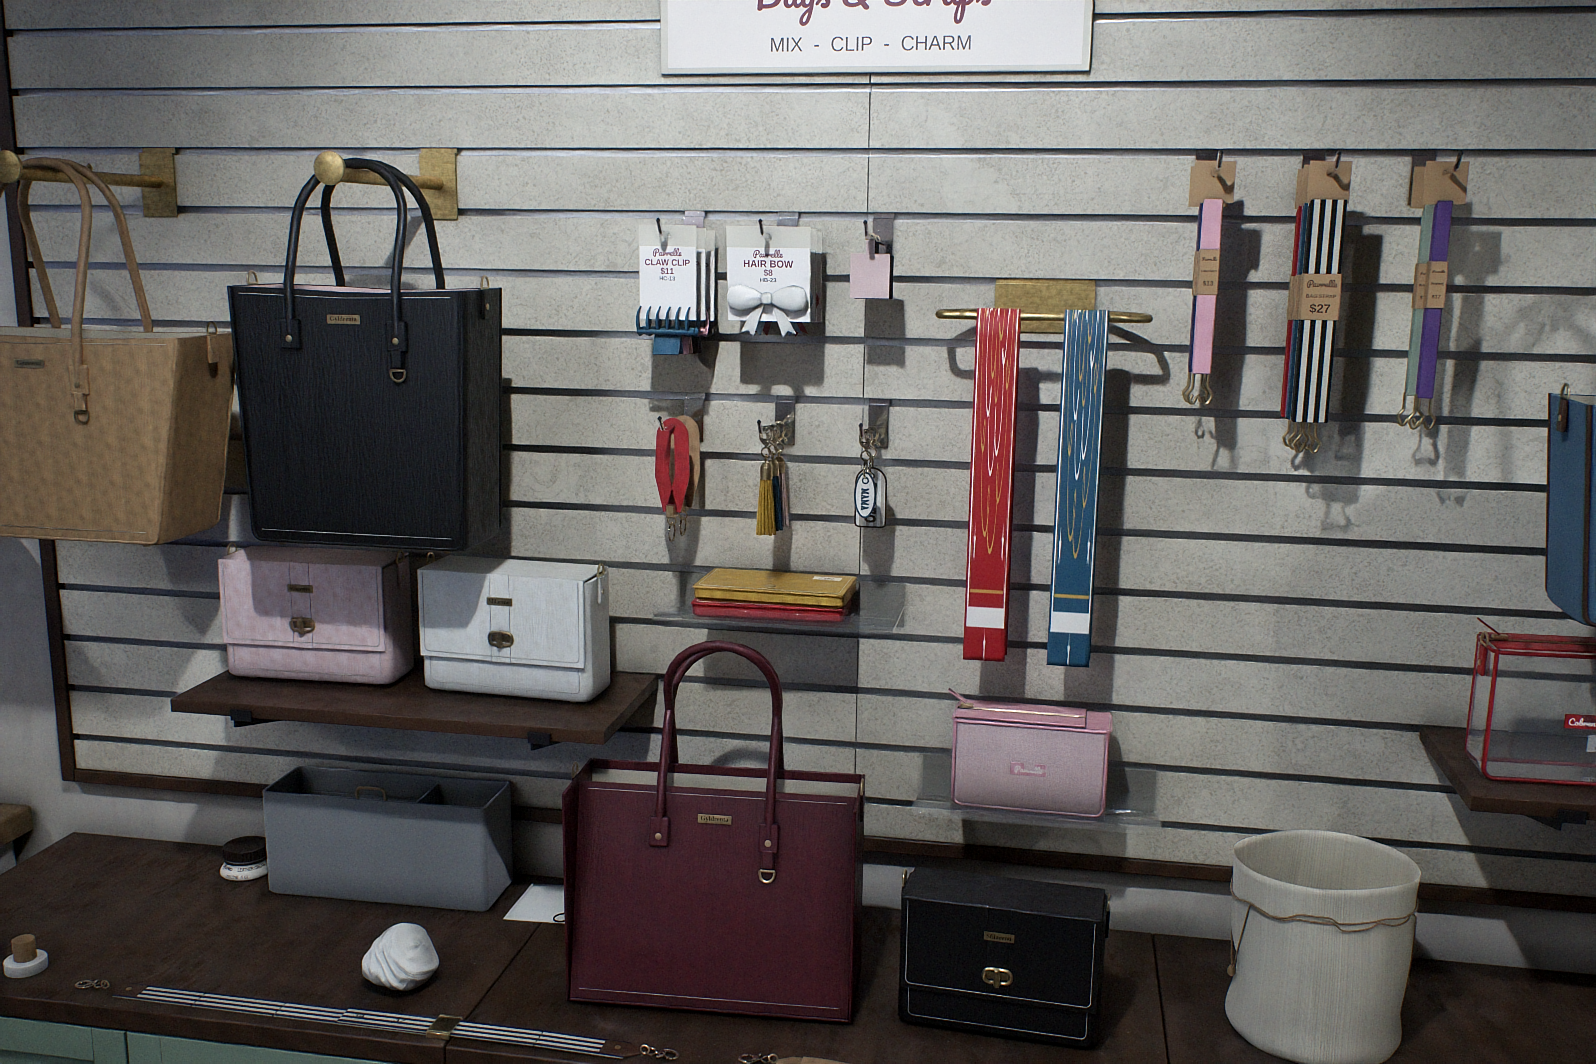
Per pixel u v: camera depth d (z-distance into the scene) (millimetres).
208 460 1775
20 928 1857
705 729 1926
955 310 1708
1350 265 1665
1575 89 1587
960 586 1828
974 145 1714
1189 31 1646
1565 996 1739
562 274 1850
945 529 1813
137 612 2048
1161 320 1715
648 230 1680
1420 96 1616
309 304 1622
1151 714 1813
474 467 1659
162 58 1875
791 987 1653
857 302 1776
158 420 1677
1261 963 1603
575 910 1687
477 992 1714
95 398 1683
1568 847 1753
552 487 1897
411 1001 1692
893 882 1941
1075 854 1864
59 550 2051
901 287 1763
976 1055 1594
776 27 1719
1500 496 1686
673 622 1918
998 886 1642
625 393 1867
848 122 1735
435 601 1787
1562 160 1604
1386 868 1669
